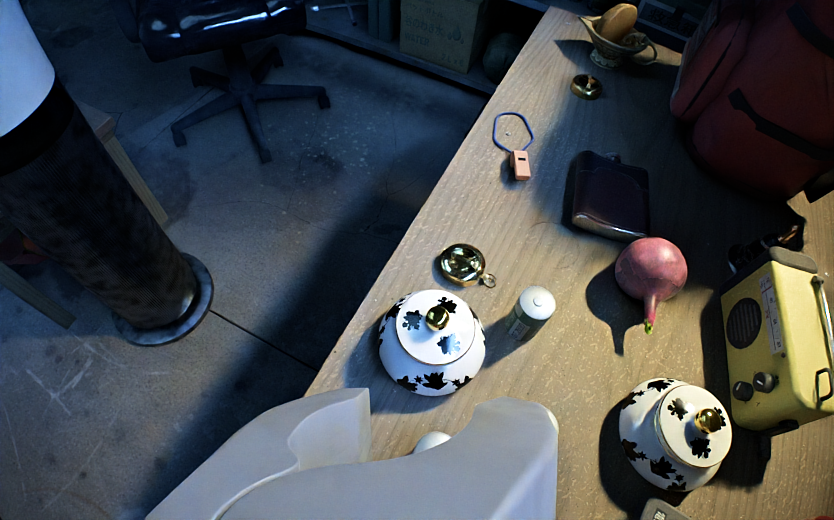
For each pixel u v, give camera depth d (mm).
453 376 371
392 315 395
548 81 667
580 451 382
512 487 86
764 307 397
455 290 460
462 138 1722
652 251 422
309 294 1312
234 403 1126
